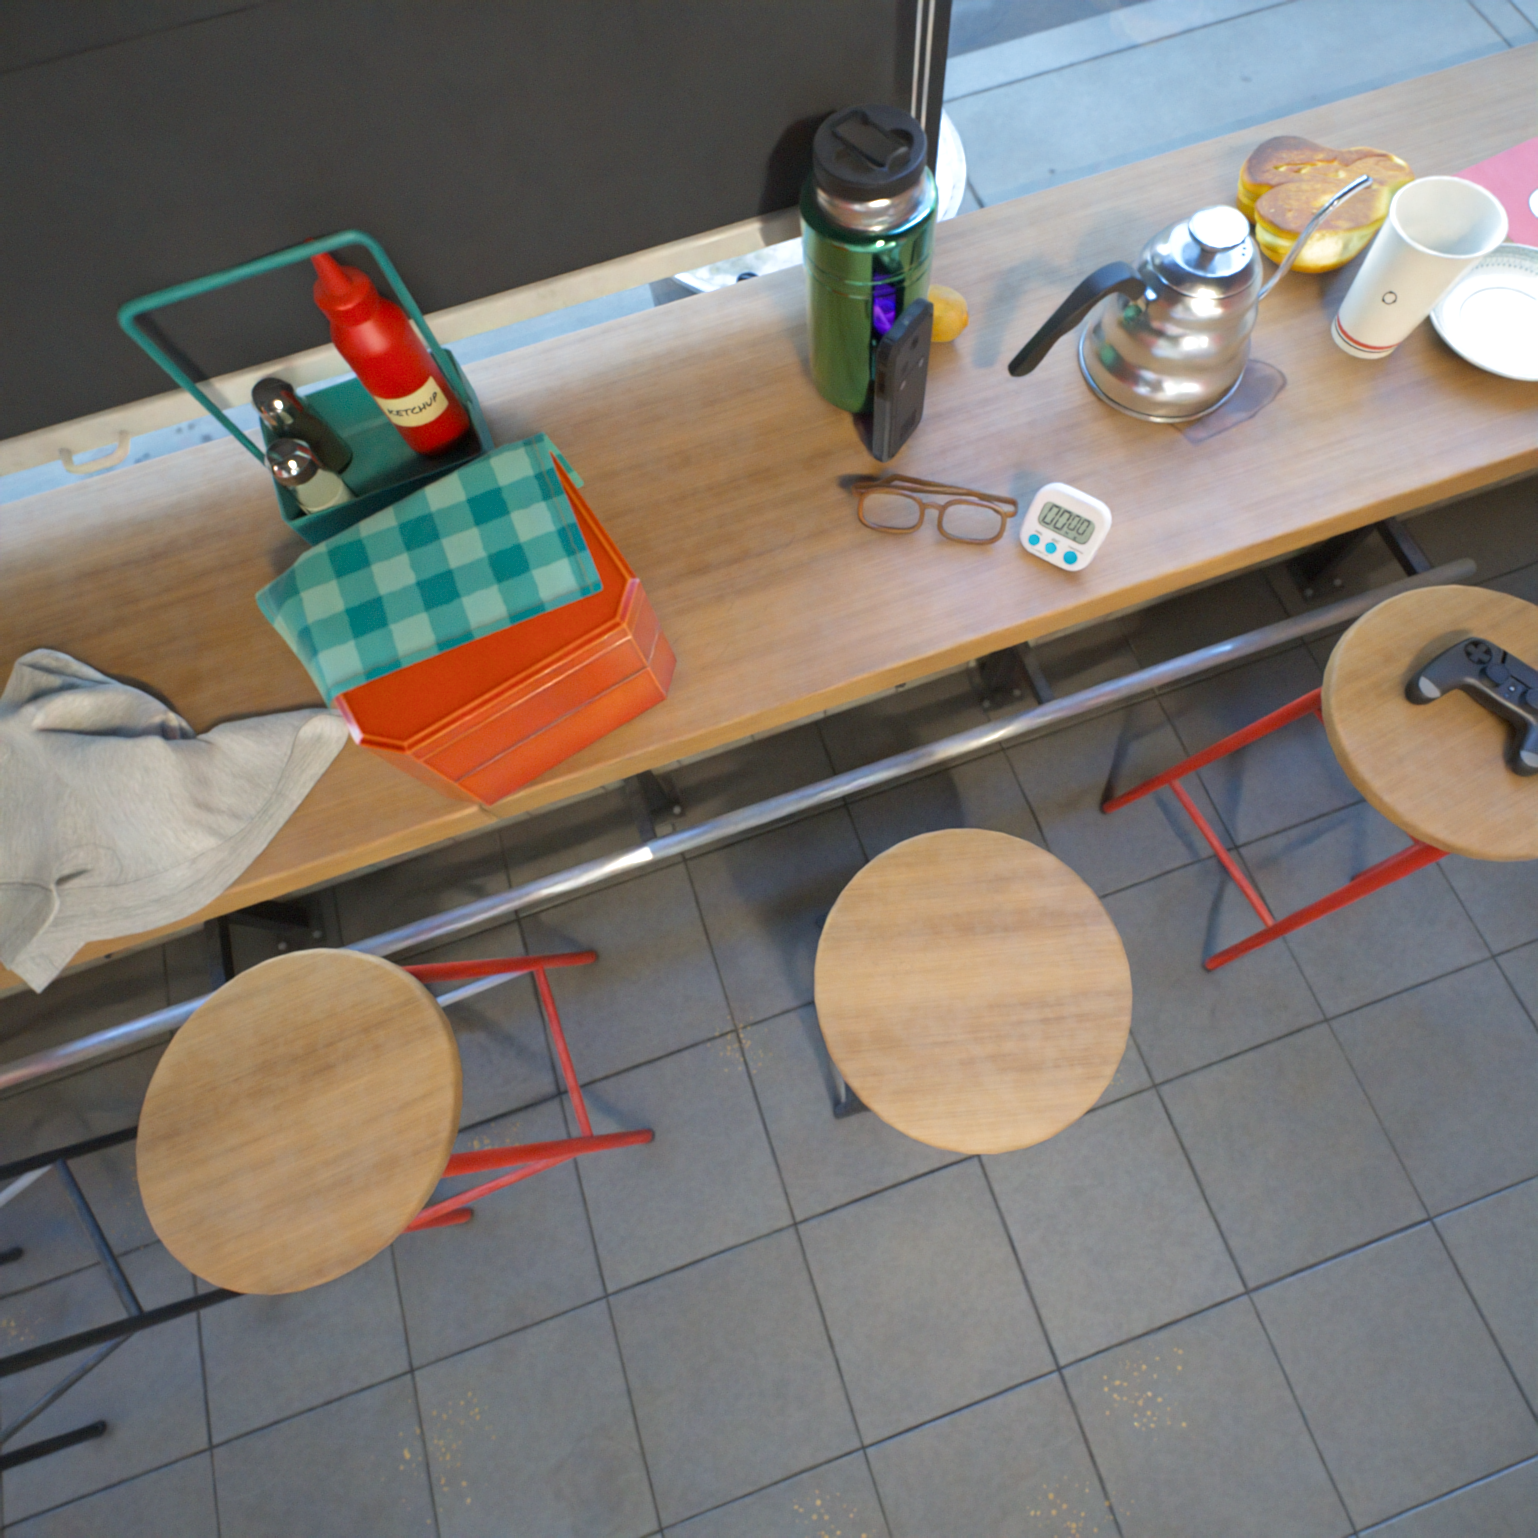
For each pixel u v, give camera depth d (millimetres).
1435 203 660
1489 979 1461
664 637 619
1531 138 799
